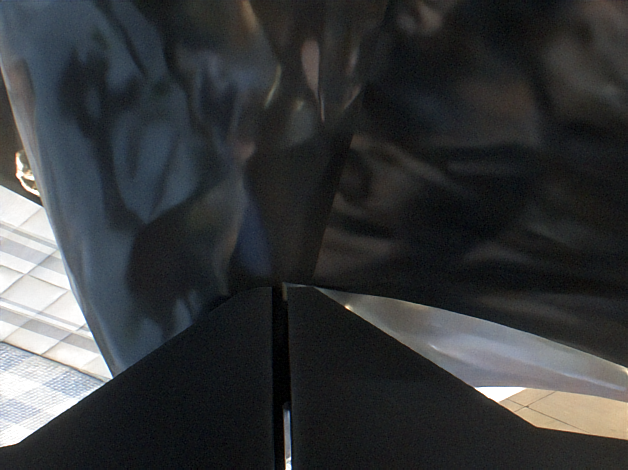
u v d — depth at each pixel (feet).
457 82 0.663
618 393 0.497
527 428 0.317
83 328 1.272
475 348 0.477
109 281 0.414
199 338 0.377
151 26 0.399
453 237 0.586
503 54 0.691
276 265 0.444
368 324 0.398
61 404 1.379
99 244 0.411
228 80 0.417
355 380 0.347
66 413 0.313
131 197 0.408
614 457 0.301
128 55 0.401
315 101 0.457
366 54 0.492
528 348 0.469
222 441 0.301
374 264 0.555
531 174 0.647
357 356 0.367
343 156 0.484
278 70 0.437
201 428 0.308
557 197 0.639
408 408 0.328
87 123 0.406
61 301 1.228
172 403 0.324
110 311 0.417
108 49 0.400
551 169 0.656
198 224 0.414
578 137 0.683
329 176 0.473
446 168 0.627
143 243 0.409
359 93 0.489
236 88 0.420
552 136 0.675
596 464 0.297
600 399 7.363
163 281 0.411
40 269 1.182
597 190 0.654
